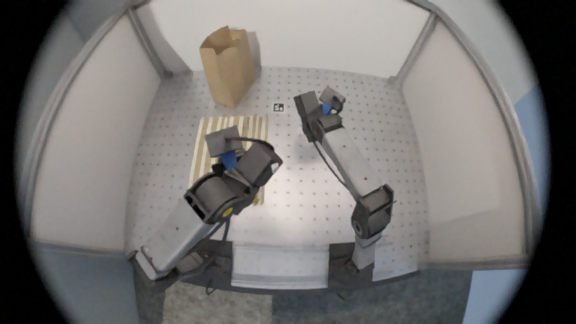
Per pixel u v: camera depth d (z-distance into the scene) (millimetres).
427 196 805
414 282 1287
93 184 539
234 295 1294
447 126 655
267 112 947
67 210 364
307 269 708
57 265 421
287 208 794
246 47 780
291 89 999
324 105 570
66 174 377
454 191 603
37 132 208
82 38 558
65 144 369
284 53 964
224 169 442
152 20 645
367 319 1193
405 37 738
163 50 858
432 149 780
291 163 860
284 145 888
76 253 341
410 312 1168
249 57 847
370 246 488
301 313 1246
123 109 727
